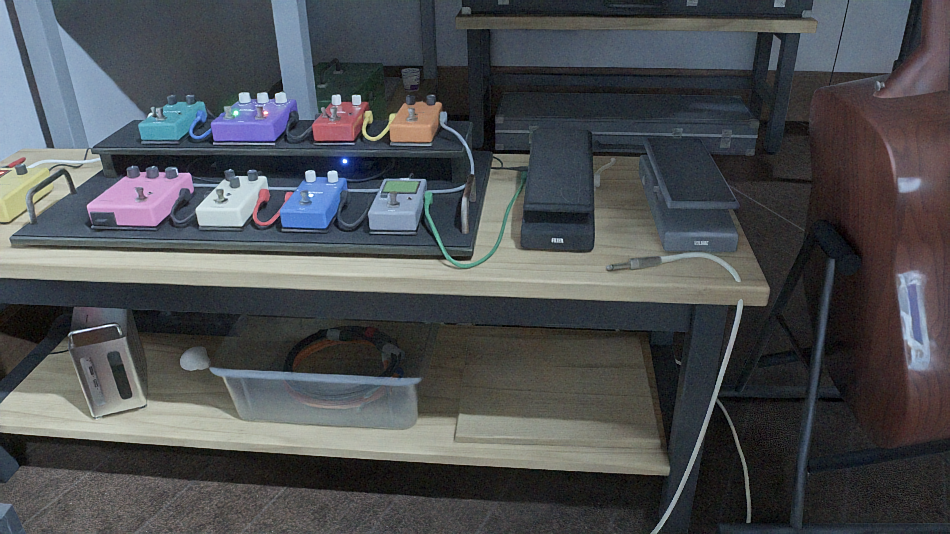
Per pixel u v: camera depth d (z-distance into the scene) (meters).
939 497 1.151
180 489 1.203
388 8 2.739
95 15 1.584
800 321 1.599
